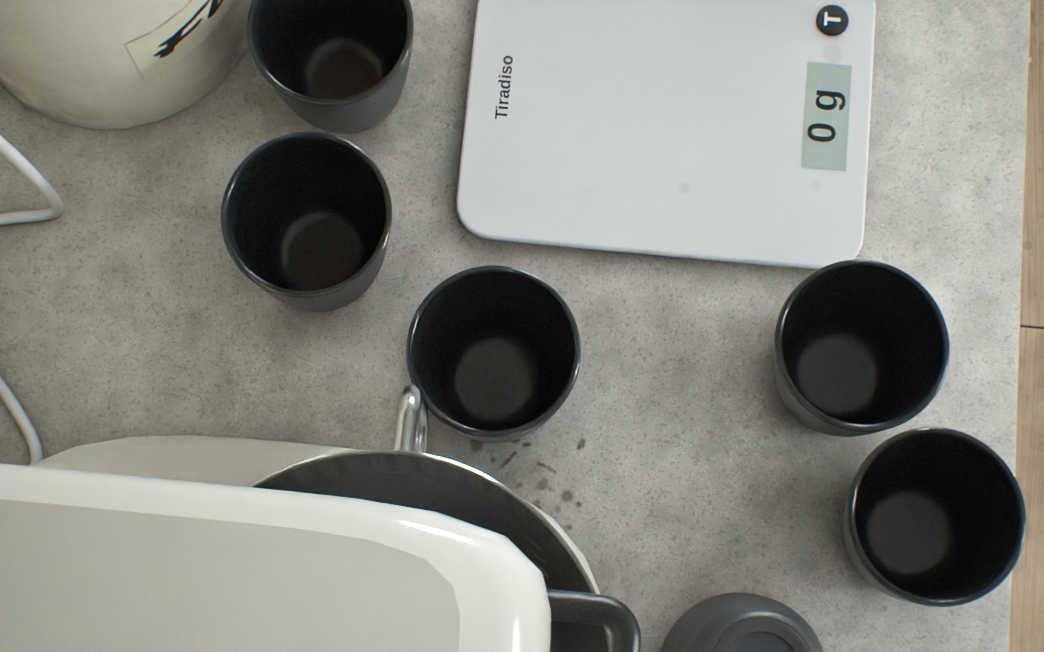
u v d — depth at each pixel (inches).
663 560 36.64
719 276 37.99
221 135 38.76
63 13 32.78
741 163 37.82
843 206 37.59
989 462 34.03
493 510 31.76
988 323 37.74
